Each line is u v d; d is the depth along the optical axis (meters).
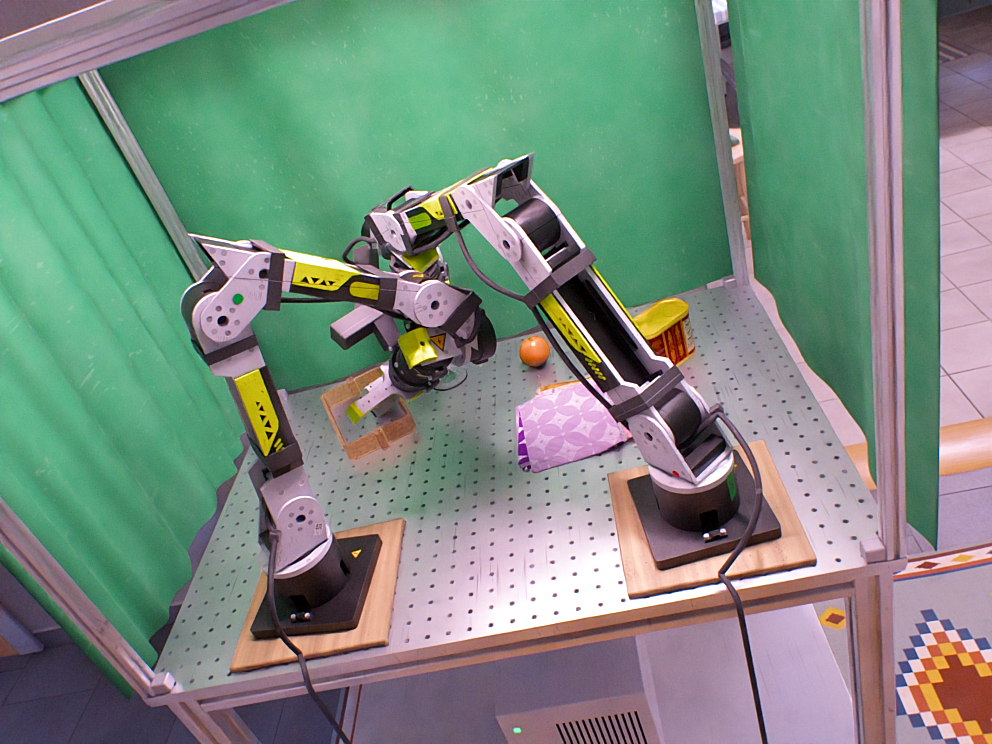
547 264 0.833
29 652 2.303
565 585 0.908
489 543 1.001
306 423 1.377
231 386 0.883
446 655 0.934
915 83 0.585
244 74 1.179
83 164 1.145
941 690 1.442
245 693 0.978
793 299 1.086
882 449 0.728
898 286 0.632
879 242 0.611
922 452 0.764
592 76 1.160
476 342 0.976
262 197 1.286
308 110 1.197
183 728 1.907
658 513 0.922
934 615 1.564
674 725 1.302
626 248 1.308
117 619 0.959
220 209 1.288
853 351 0.920
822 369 1.053
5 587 2.173
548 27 1.123
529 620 0.883
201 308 0.784
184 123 1.211
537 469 1.087
